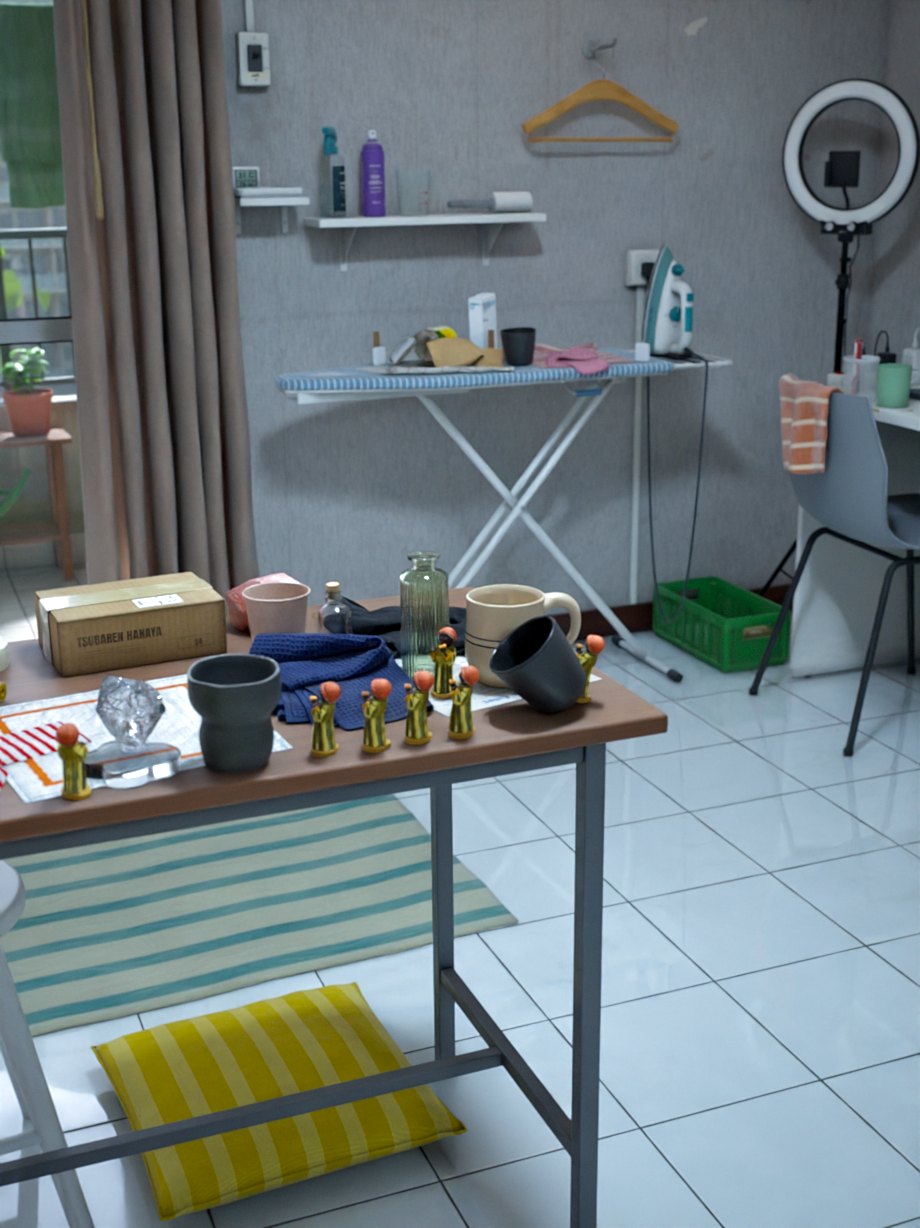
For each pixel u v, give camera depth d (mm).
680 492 4236
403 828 3042
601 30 3790
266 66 3474
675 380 4135
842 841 2978
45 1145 1850
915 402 3482
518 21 3706
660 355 3829
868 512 3316
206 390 3466
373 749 1507
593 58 3726
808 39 4009
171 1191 1898
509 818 3099
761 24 3947
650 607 4284
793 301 4207
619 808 3140
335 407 3796
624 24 3809
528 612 1654
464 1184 1997
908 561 3366
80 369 3404
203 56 3302
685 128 3946
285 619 1732
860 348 3470
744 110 3995
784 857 2913
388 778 1500
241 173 3510
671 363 3642
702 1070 2239
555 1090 2196
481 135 3748
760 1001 2420
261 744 1458
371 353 3794
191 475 3502
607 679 1712
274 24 3495
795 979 2483
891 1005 2404
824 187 4146
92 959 2563
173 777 1455
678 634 4147
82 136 3216
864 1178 2000
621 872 2860
